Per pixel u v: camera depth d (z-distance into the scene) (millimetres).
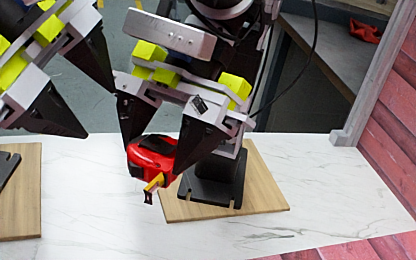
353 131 1127
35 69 277
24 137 713
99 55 356
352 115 1116
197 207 753
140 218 691
